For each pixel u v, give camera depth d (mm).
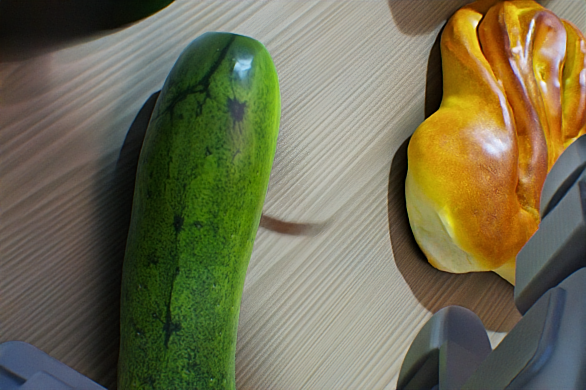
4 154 281
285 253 357
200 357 281
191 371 279
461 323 217
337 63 379
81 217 298
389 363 397
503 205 386
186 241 280
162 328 280
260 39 351
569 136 422
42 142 289
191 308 281
